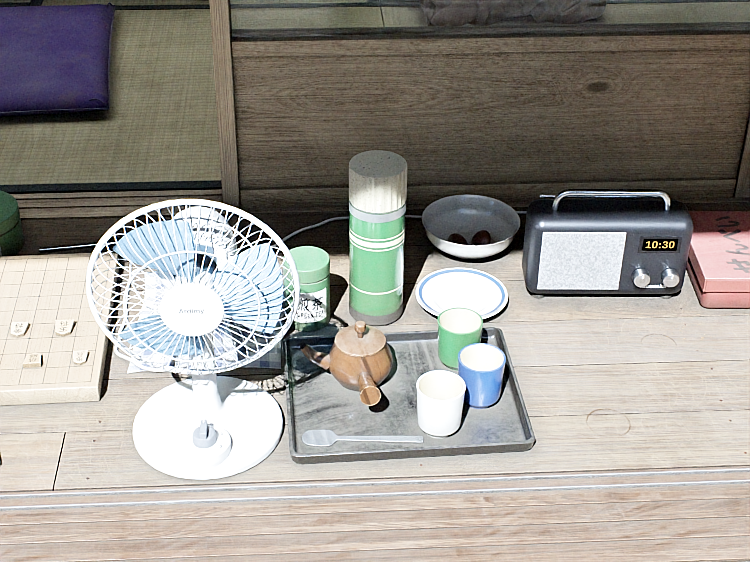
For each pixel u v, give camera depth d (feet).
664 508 5.352
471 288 6.674
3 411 5.822
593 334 6.376
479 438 5.675
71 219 7.254
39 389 5.816
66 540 5.144
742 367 6.165
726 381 6.071
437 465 5.548
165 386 5.989
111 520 5.243
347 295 6.643
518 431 5.719
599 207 6.442
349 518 5.281
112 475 5.471
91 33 9.118
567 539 5.181
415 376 6.046
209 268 4.928
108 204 7.399
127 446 5.629
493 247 6.775
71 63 8.609
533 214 6.413
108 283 6.547
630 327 6.431
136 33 9.527
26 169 7.741
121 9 9.923
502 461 5.575
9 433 5.697
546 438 5.707
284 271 6.238
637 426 5.784
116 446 5.628
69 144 8.021
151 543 5.148
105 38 9.169
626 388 6.017
